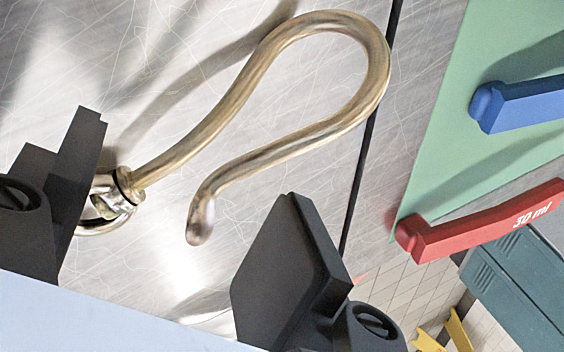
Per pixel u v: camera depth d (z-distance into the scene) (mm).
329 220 257
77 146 103
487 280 2967
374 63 140
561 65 257
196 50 151
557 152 335
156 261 215
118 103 151
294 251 119
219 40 152
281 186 218
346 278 108
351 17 147
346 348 94
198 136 157
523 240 2613
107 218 166
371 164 239
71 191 92
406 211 290
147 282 222
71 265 192
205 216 148
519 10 209
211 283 247
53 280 72
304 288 109
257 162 147
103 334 56
